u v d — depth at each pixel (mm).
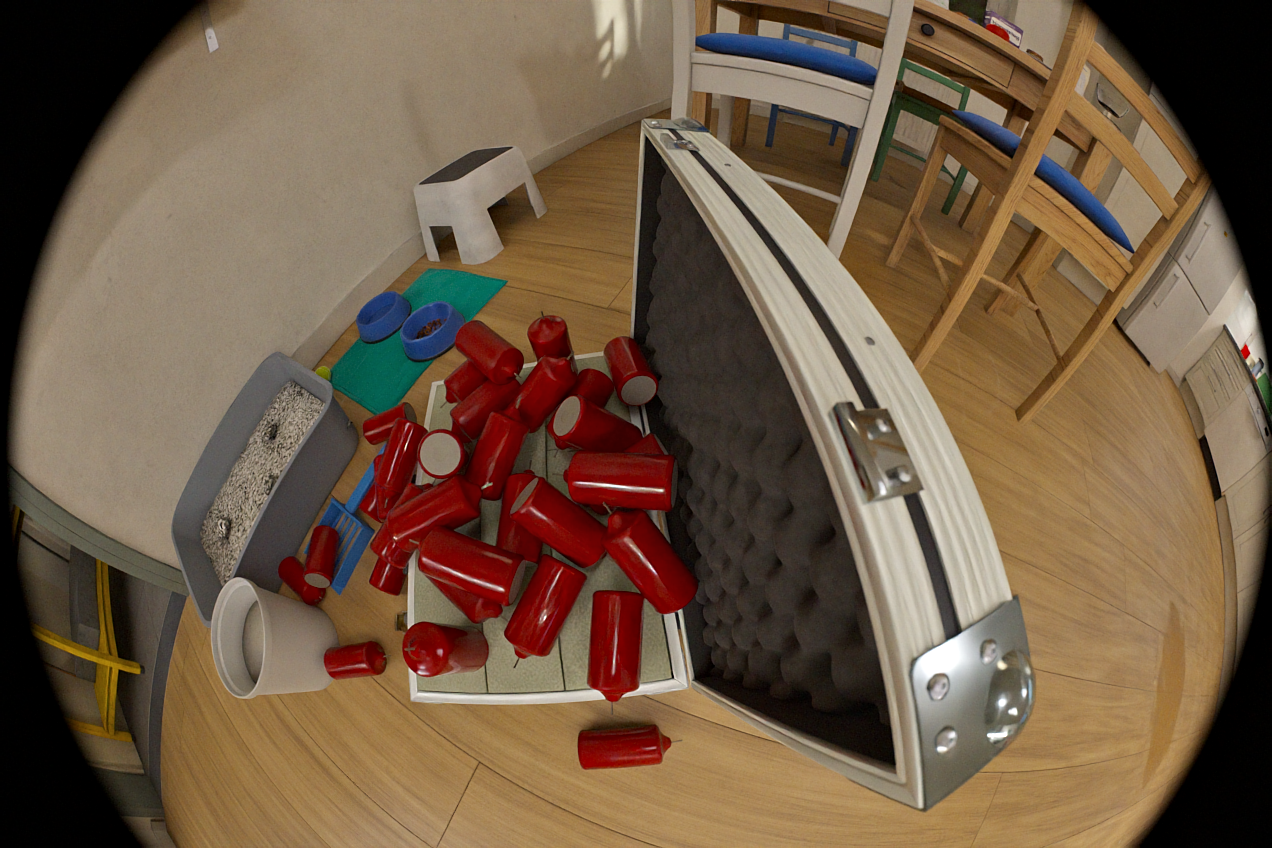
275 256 469
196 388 388
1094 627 322
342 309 697
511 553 313
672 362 357
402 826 277
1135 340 755
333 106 381
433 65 515
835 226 533
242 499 461
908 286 760
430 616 351
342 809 269
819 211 935
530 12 596
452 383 438
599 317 686
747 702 187
